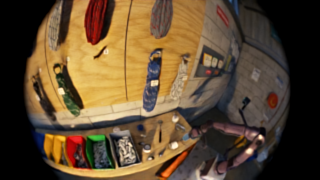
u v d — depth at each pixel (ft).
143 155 1.461
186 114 3.972
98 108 1.520
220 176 0.678
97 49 0.902
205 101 4.420
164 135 2.017
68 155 0.535
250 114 3.552
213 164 1.045
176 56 1.628
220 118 5.756
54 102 0.735
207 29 1.591
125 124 2.110
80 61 0.836
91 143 1.219
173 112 2.826
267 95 1.994
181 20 1.167
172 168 2.184
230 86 5.513
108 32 0.842
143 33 1.090
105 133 1.698
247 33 2.738
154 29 0.925
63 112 1.023
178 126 2.327
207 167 1.130
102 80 1.206
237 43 2.823
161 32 0.972
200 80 2.763
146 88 1.501
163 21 0.876
